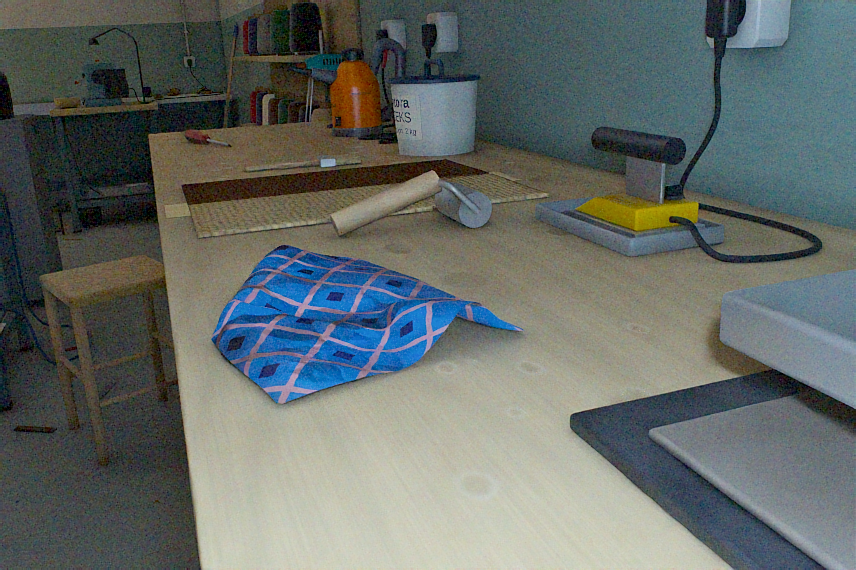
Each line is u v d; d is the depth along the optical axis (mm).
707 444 353
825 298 322
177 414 2468
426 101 1383
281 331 520
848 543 280
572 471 366
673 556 303
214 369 503
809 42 797
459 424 416
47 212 3757
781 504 306
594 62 1181
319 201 1009
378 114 1796
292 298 602
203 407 450
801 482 320
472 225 852
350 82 1745
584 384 457
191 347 543
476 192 843
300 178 1200
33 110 5314
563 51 1262
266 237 854
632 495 345
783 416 375
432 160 1363
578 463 373
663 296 604
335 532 328
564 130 1295
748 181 908
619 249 725
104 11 5865
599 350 506
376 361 499
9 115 3507
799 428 363
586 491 349
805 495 311
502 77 1489
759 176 890
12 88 5791
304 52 2641
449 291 640
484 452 387
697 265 680
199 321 595
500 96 1509
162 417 2452
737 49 894
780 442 352
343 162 1349
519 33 1398
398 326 538
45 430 2383
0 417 2500
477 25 1565
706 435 361
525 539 318
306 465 382
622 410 402
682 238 727
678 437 360
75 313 2049
